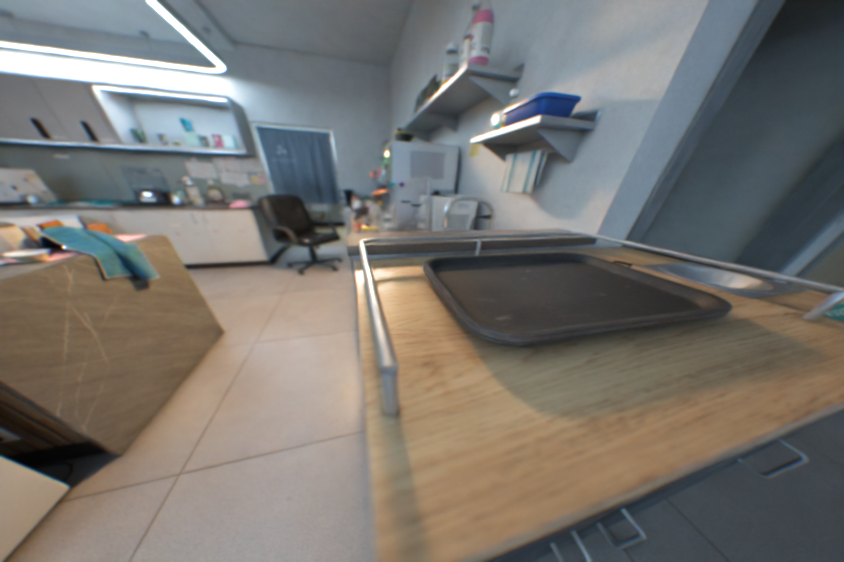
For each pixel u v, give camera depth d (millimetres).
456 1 1229
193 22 2020
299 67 2643
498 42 960
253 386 1219
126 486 813
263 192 3200
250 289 2294
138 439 958
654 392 194
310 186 3358
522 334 221
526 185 802
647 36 508
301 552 679
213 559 662
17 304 677
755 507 806
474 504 123
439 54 1498
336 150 3160
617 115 581
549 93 587
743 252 1168
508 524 116
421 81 1869
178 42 2327
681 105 519
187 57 2314
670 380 207
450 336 258
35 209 2106
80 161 2600
